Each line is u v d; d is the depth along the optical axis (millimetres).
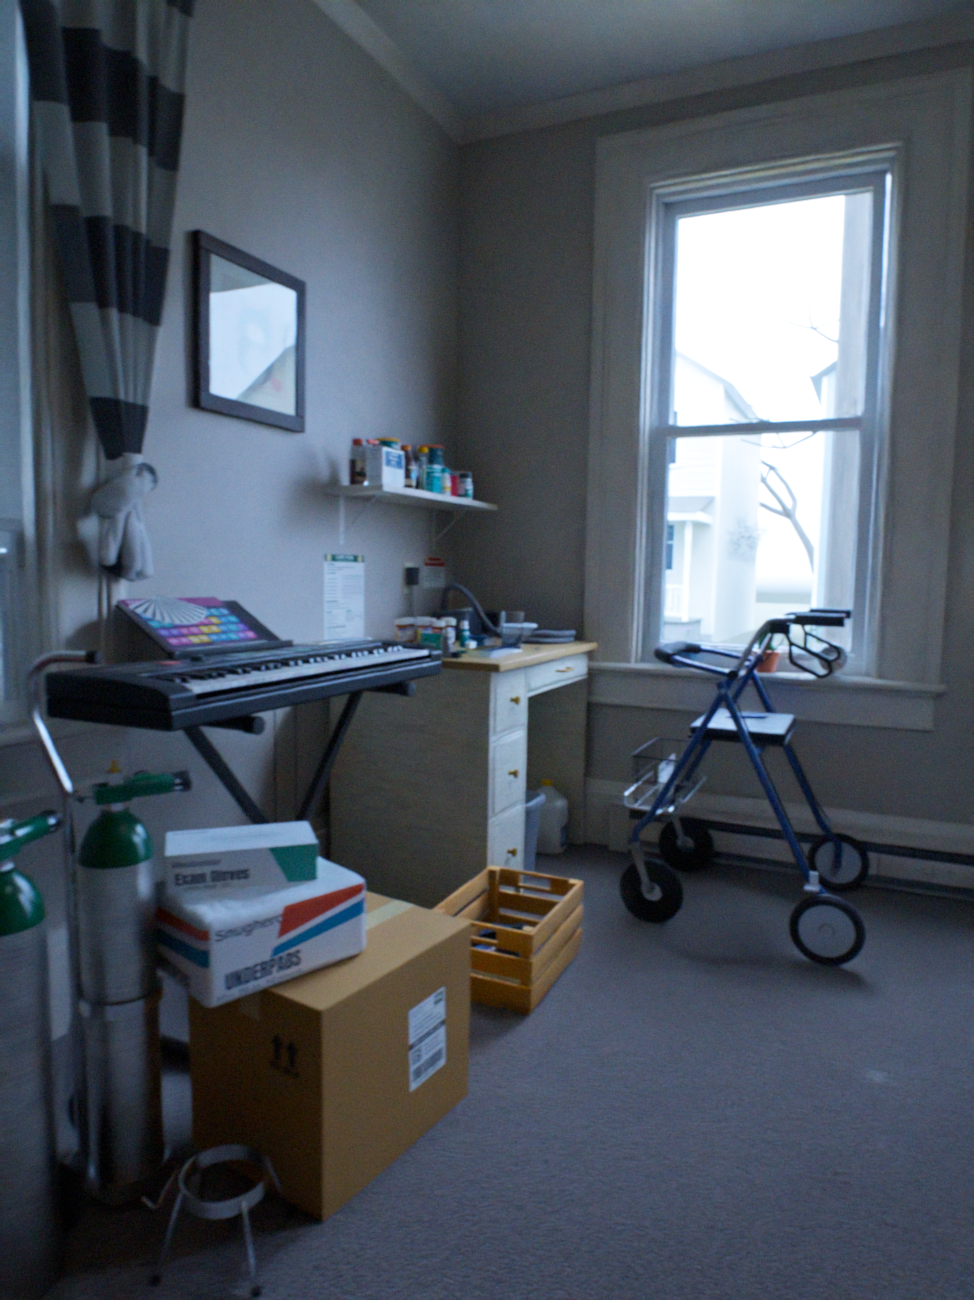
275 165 2267
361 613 2776
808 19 2486
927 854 2672
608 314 2975
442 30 2585
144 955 1278
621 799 3073
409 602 3054
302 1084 1286
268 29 2206
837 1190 1368
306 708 2537
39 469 1696
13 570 1706
